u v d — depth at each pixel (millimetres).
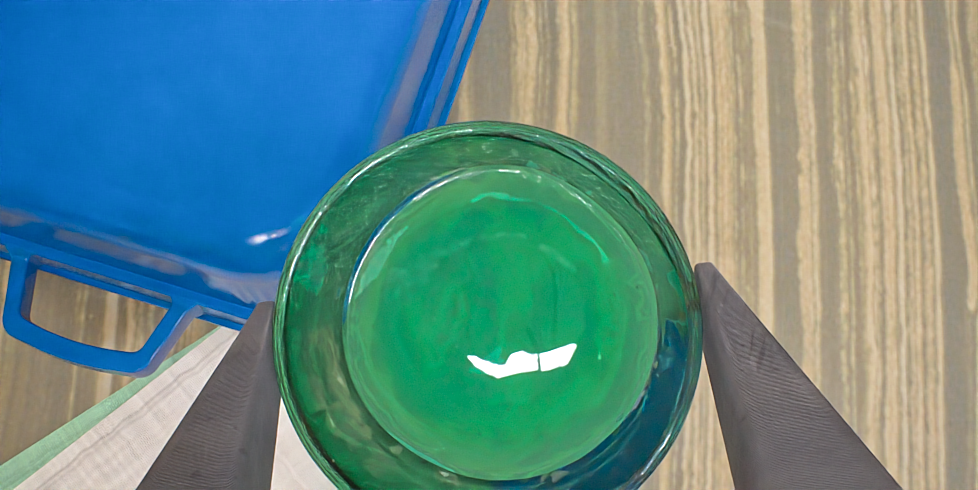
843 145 648
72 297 651
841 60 658
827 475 245
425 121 600
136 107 552
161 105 552
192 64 555
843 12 664
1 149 551
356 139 549
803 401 263
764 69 659
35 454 631
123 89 554
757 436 256
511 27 672
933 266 631
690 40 665
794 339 626
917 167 643
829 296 630
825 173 645
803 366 623
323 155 544
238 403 277
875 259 633
